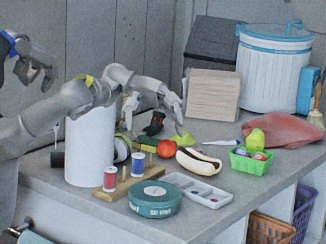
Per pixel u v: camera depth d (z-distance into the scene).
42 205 1.777
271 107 2.341
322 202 2.273
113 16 4.534
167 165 1.877
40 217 1.794
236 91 2.224
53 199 1.745
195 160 1.820
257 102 2.351
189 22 5.053
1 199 1.544
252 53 2.314
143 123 2.187
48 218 1.776
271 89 2.320
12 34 1.614
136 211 1.583
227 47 4.274
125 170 1.704
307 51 2.321
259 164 1.834
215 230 1.585
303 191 2.275
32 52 1.670
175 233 1.517
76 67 4.367
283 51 2.273
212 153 1.985
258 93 2.339
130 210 1.607
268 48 2.278
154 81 1.488
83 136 1.661
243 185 1.788
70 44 4.265
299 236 2.231
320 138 2.117
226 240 1.814
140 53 4.888
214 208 1.639
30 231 1.742
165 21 5.036
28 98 4.089
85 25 4.332
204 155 1.966
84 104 1.368
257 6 4.720
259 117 2.189
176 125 1.508
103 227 1.660
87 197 1.655
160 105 1.536
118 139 1.851
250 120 2.170
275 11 4.648
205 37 4.343
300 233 2.232
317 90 2.204
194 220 1.582
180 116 1.453
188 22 5.057
